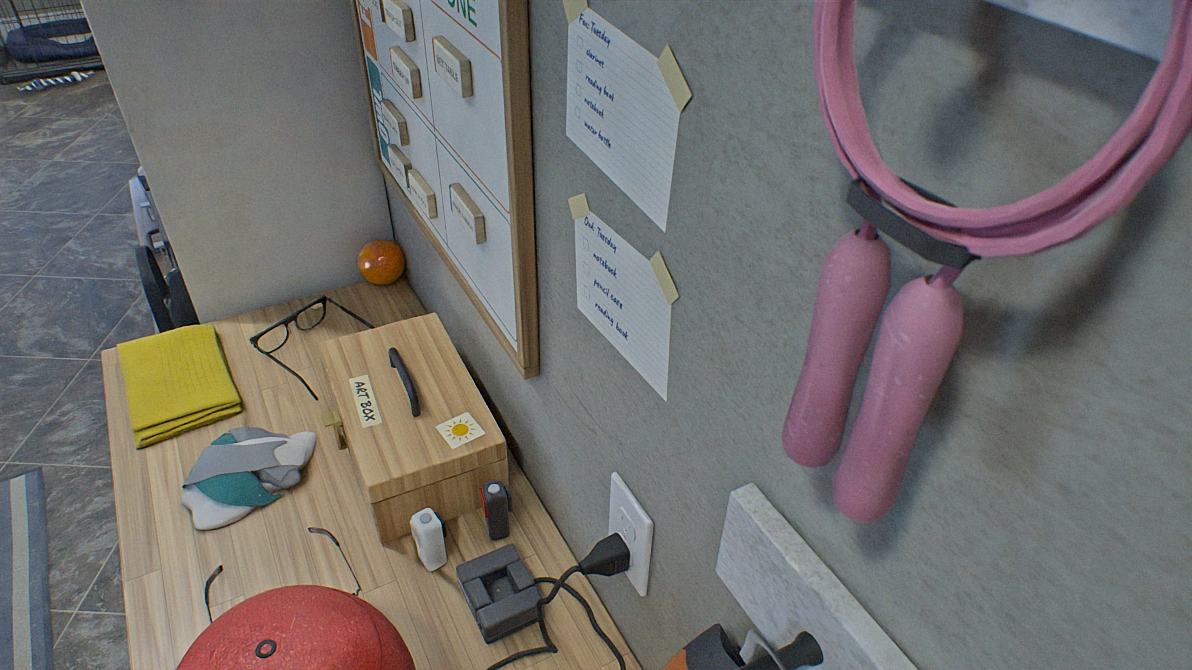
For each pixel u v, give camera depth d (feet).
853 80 0.950
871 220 0.919
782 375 1.554
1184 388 0.880
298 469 3.483
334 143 4.135
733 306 1.639
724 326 1.692
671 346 1.934
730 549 1.811
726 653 1.772
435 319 3.765
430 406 3.317
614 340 2.220
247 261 4.281
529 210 2.463
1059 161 0.932
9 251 9.474
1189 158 0.810
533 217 2.486
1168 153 0.640
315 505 3.353
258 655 2.062
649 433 2.199
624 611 2.839
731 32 1.394
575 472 2.882
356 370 3.484
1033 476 1.093
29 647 5.633
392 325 3.728
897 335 0.920
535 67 2.176
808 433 1.146
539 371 2.919
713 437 1.877
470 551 3.184
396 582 3.072
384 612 2.974
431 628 2.926
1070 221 0.726
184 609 2.976
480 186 2.736
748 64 1.378
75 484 6.778
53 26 14.356
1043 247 0.757
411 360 3.539
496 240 2.750
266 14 3.646
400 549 3.188
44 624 5.770
